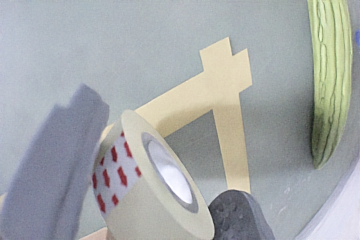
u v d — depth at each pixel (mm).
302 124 136
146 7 83
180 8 87
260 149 128
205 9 90
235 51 101
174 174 90
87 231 109
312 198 188
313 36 100
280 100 121
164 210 50
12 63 69
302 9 106
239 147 120
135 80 91
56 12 71
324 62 95
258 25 100
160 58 92
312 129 134
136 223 51
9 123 76
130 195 52
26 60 72
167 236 51
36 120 81
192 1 88
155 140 90
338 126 105
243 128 118
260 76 110
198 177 119
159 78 94
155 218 51
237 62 103
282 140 133
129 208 52
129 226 51
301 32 111
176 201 60
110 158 58
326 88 100
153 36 88
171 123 103
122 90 91
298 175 157
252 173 133
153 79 94
